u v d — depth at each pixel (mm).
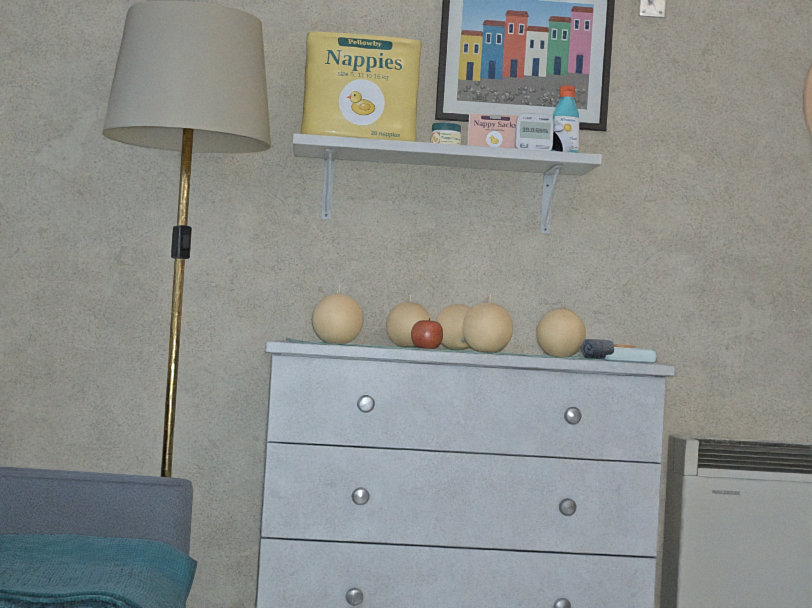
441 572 2561
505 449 2574
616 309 3023
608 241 3025
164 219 2966
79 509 2412
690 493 2855
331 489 2552
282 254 2980
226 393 2965
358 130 2846
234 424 2964
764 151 3053
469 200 3009
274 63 2990
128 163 2965
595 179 3027
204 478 2957
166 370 2958
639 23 3043
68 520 2411
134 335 2956
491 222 3010
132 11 2705
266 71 2988
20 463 2934
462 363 2562
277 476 2547
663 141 3039
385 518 2557
